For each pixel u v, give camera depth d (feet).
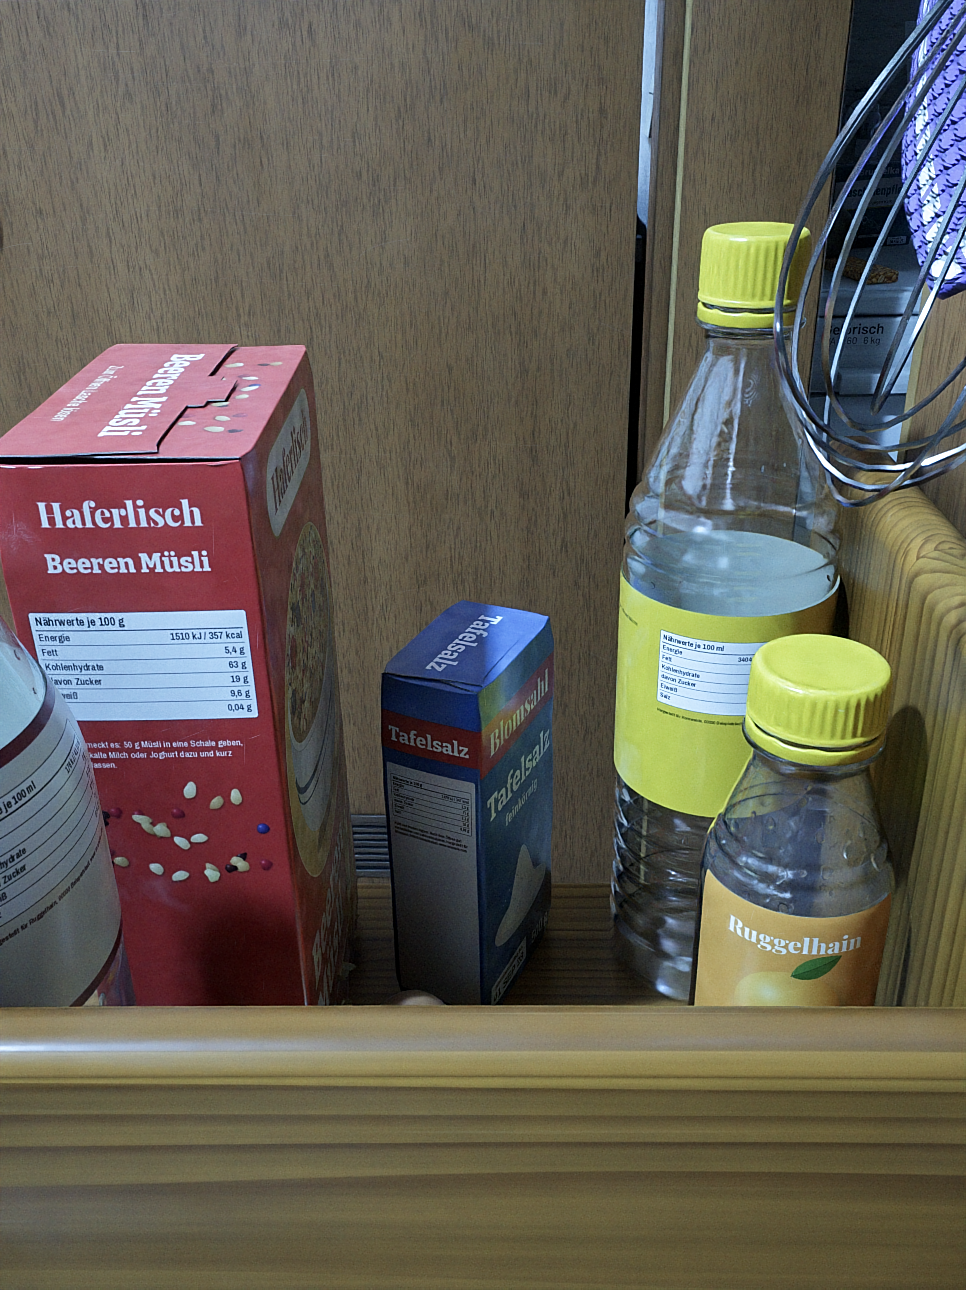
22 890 0.791
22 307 4.217
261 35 3.775
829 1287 0.739
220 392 1.154
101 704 1.088
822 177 0.726
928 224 0.933
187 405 1.119
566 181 3.921
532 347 4.178
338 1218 0.720
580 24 3.710
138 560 1.022
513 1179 0.701
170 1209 0.719
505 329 4.154
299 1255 0.736
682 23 3.791
